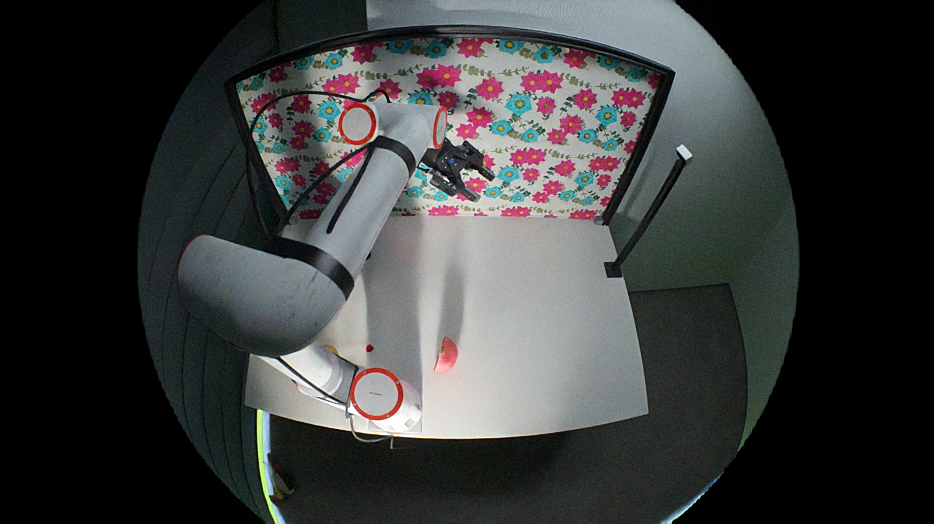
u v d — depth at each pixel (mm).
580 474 1287
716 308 1824
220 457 759
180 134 680
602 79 663
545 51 614
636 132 798
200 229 1000
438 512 1174
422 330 901
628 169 901
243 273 250
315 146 836
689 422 1376
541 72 667
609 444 1372
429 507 1189
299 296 265
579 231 1119
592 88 692
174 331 743
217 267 252
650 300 1867
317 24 1283
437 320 920
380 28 597
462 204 1088
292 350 277
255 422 1276
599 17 553
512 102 750
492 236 1092
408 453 1358
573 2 526
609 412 766
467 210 1115
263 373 784
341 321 903
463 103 754
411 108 493
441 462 1340
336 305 300
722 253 1548
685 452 1256
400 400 583
